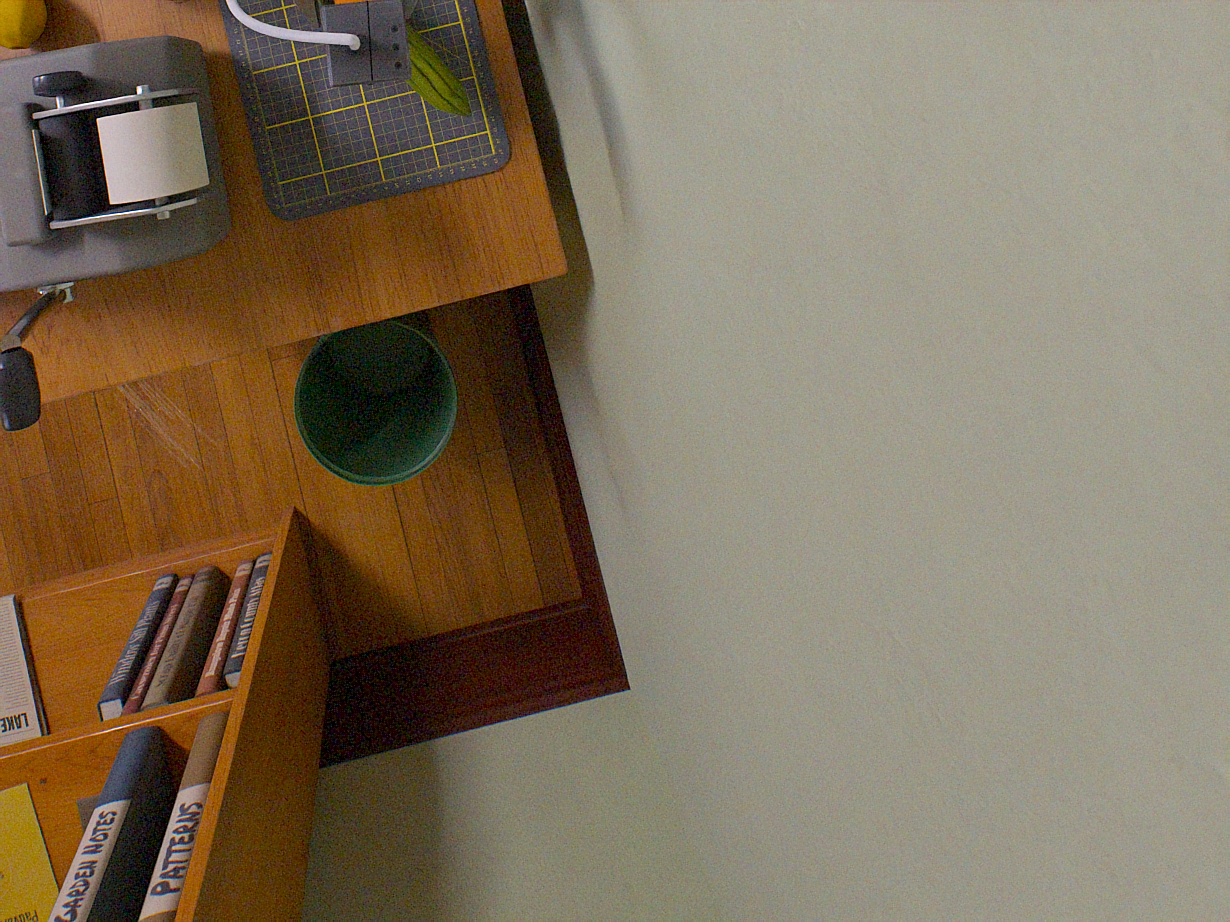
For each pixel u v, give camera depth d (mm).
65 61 540
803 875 483
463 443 1399
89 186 514
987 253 186
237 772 874
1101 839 197
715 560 508
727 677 554
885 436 255
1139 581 165
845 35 222
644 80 412
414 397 1333
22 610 1307
